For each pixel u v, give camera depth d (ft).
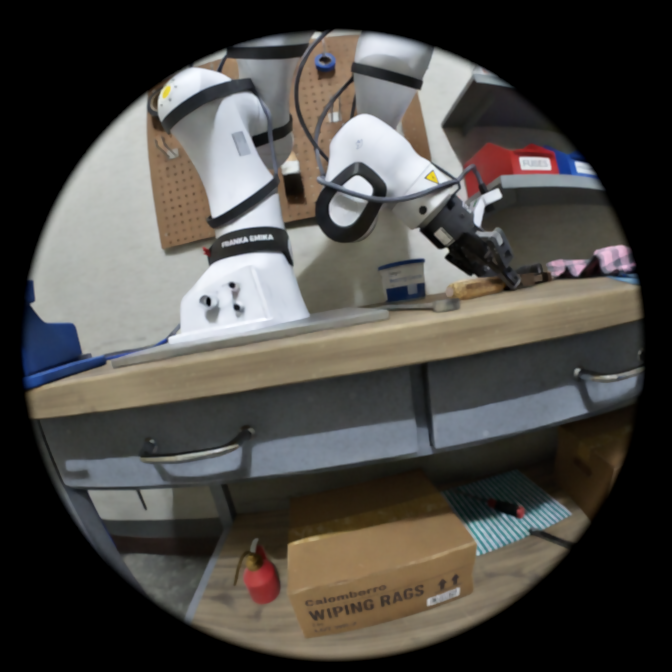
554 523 2.030
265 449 1.031
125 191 2.576
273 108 1.272
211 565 2.336
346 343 0.780
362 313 1.009
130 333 2.823
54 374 0.877
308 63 2.310
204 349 0.955
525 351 0.972
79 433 1.027
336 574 1.541
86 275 2.715
